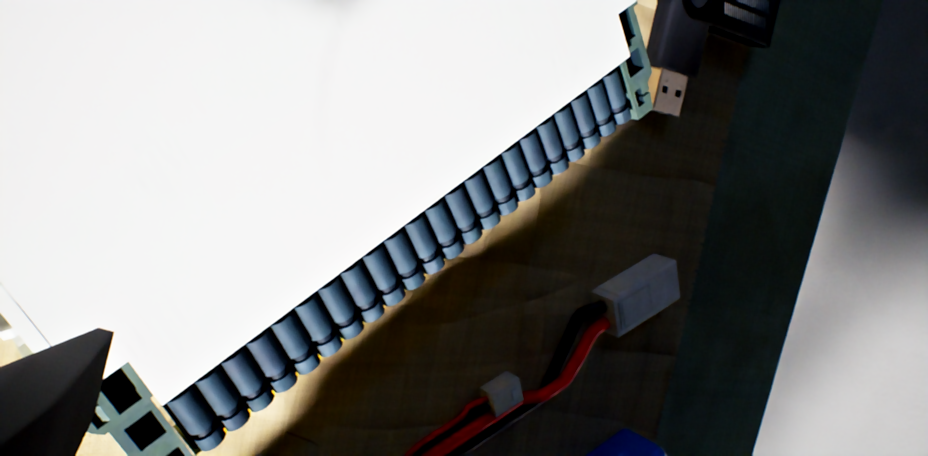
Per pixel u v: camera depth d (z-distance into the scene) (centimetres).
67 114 11.5
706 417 29.5
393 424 21.2
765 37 25.2
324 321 14.9
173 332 13.1
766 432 55.6
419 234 15.8
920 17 52.1
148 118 12.2
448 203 16.2
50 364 6.9
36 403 6.2
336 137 14.0
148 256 12.6
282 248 13.9
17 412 6.0
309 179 13.9
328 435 20.1
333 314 15.1
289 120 13.5
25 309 11.7
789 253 30.5
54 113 11.4
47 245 11.7
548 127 17.1
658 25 23.1
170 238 12.7
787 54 28.0
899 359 49.8
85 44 11.5
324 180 14.1
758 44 26.0
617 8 17.2
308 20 13.3
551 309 23.7
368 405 20.6
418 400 21.5
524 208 22.3
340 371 19.9
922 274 49.6
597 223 24.1
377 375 20.6
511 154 16.7
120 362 12.7
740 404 30.6
